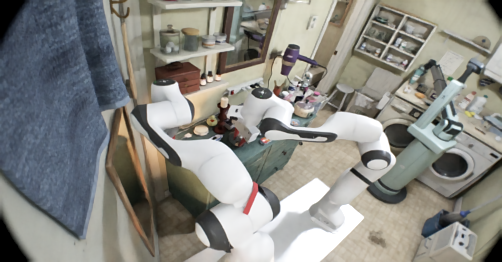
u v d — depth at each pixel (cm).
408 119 235.6
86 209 35.5
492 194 182.3
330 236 122.0
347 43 267.8
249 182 52.6
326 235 122.1
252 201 54.3
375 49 279.9
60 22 26.2
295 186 221.6
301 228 123.1
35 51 24.2
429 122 183.3
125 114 81.5
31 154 22.0
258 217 53.8
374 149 81.4
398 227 203.3
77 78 32.9
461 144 210.0
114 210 58.7
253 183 56.8
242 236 51.9
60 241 27.9
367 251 180.3
